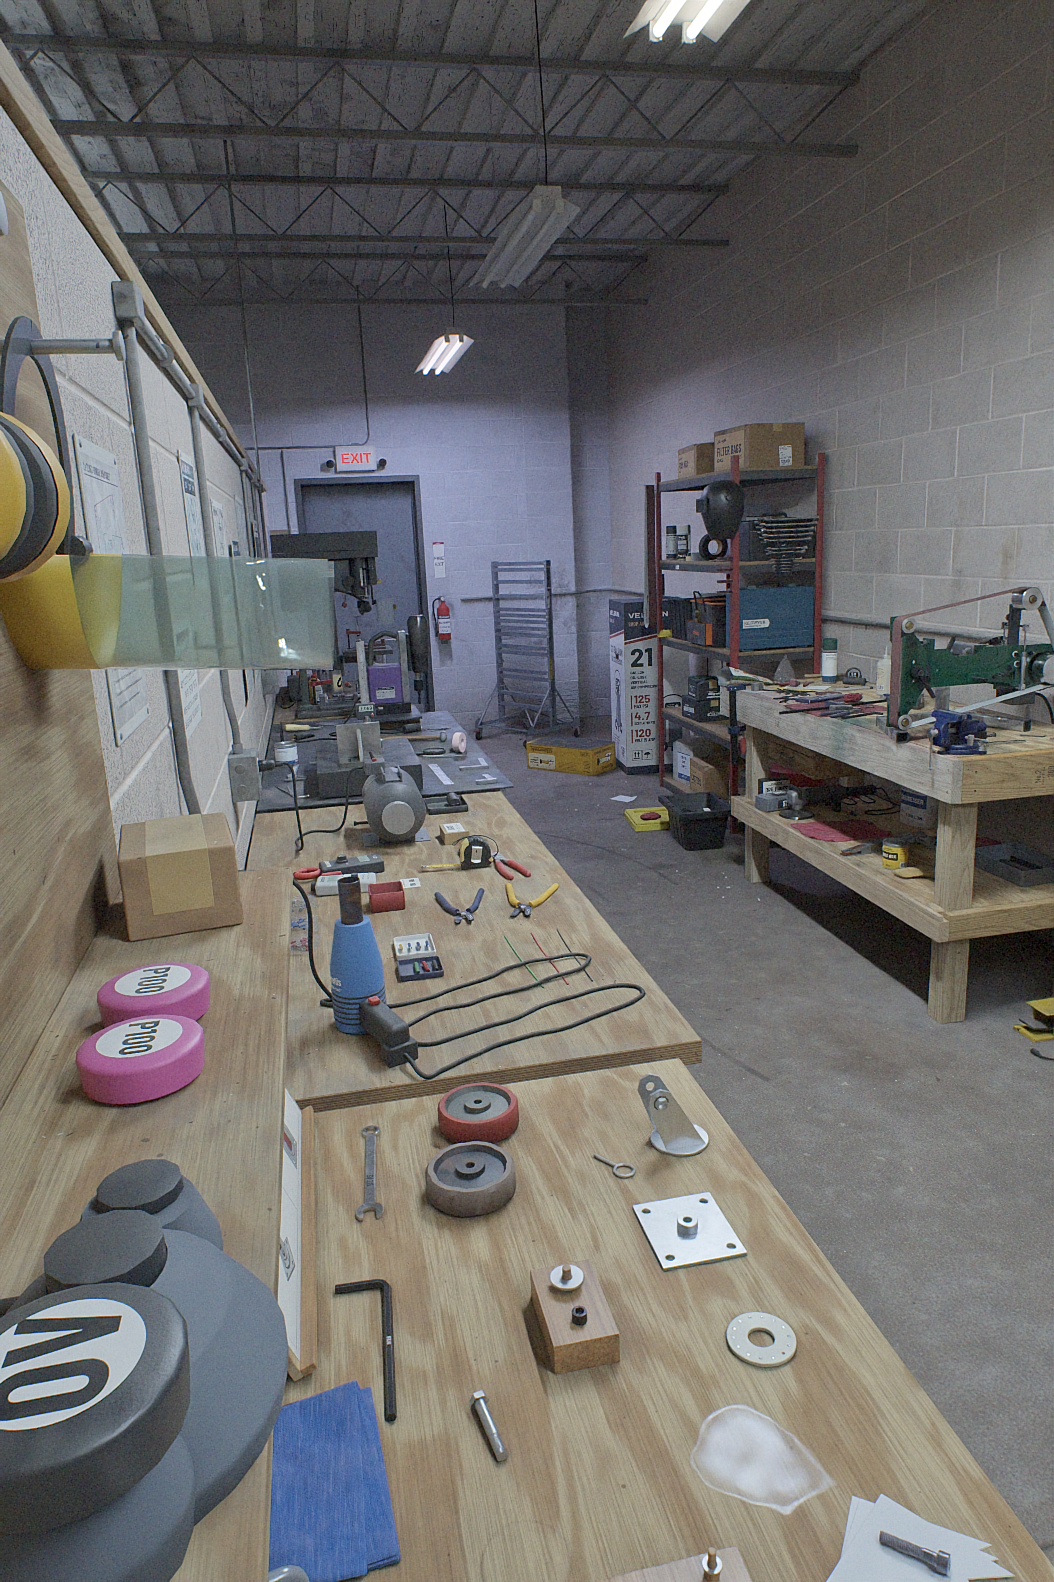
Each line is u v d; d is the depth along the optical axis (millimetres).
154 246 6792
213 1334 351
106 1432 271
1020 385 3837
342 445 8273
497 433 8522
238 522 3418
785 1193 2549
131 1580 293
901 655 3315
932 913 3258
